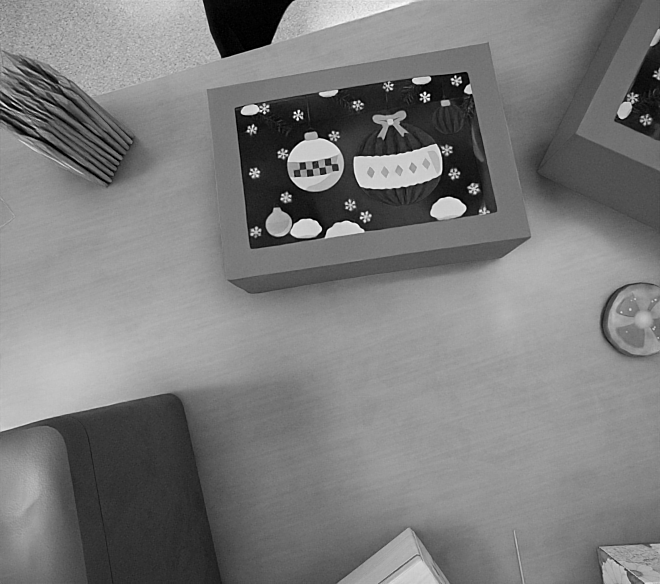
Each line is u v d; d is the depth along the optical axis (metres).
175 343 0.371
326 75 0.325
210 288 0.377
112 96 0.411
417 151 0.314
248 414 0.359
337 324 0.366
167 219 0.389
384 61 0.324
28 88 0.328
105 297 0.381
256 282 0.326
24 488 0.212
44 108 0.324
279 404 0.359
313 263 0.304
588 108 0.310
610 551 0.321
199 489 0.342
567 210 0.371
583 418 0.345
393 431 0.351
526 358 0.354
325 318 0.368
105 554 0.218
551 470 0.340
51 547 0.207
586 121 0.309
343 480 0.347
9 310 0.384
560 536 0.332
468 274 0.367
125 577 0.228
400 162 0.313
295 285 0.365
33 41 1.275
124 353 0.372
